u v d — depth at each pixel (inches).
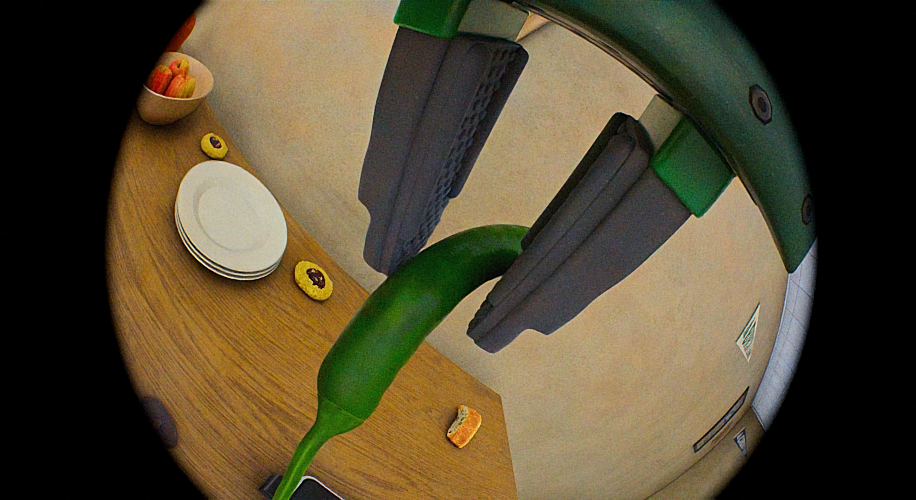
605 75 15.72
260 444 5.66
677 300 22.26
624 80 15.75
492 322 2.80
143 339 3.36
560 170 18.16
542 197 18.76
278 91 15.31
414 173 2.18
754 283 22.97
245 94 14.91
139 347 2.96
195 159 10.14
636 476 42.27
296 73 15.00
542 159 17.91
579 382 24.81
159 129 6.90
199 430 3.72
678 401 29.44
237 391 6.47
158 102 4.92
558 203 2.71
